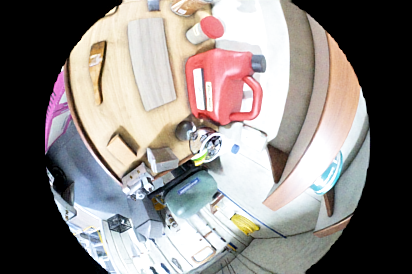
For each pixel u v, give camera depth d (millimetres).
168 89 286
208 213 1600
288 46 130
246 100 376
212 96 266
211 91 258
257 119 379
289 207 379
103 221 751
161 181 1643
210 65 211
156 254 818
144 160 349
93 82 106
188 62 266
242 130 434
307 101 185
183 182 593
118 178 279
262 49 203
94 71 91
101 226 607
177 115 376
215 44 311
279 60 187
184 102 371
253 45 214
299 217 316
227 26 211
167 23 146
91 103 132
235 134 521
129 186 274
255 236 1006
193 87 310
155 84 249
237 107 347
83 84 83
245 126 433
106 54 94
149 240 1046
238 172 651
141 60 177
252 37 192
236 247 950
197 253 948
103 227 628
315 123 104
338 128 50
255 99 232
